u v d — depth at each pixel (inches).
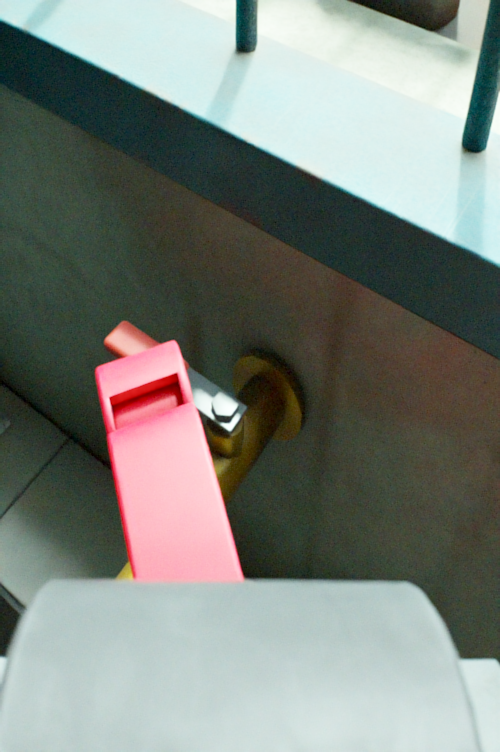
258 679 2.40
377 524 15.26
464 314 11.01
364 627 2.62
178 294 15.57
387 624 2.64
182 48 13.79
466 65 16.45
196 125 12.55
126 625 2.58
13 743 2.21
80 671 2.39
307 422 14.99
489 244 10.46
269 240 12.95
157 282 15.84
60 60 13.97
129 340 14.04
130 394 7.20
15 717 2.26
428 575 15.05
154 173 14.03
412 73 16.21
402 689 2.40
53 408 23.05
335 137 12.06
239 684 2.38
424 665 2.48
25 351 22.16
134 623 2.59
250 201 12.65
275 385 14.43
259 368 14.48
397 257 11.25
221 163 12.63
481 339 11.05
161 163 13.63
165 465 6.53
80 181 15.74
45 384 22.48
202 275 14.70
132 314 17.18
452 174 11.47
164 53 13.67
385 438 13.70
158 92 12.85
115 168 14.73
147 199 14.58
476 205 11.00
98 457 22.80
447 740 2.28
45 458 22.43
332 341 13.26
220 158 12.58
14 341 22.29
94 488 21.80
